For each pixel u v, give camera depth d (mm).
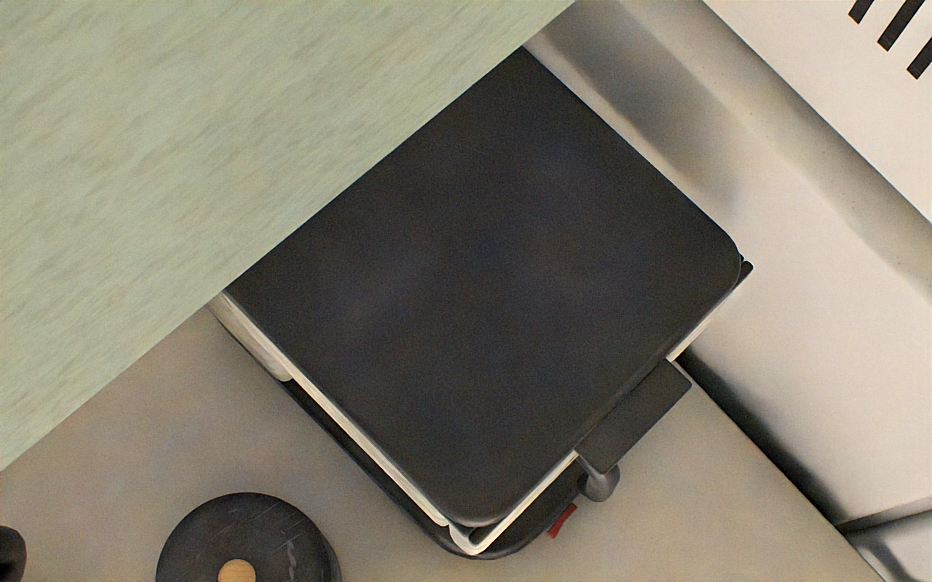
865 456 796
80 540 884
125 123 217
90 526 886
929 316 599
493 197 601
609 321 588
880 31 511
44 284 242
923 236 597
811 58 566
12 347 254
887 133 559
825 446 842
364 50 263
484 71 327
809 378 779
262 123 256
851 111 570
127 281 269
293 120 265
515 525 850
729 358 874
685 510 894
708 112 636
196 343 918
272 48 234
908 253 595
